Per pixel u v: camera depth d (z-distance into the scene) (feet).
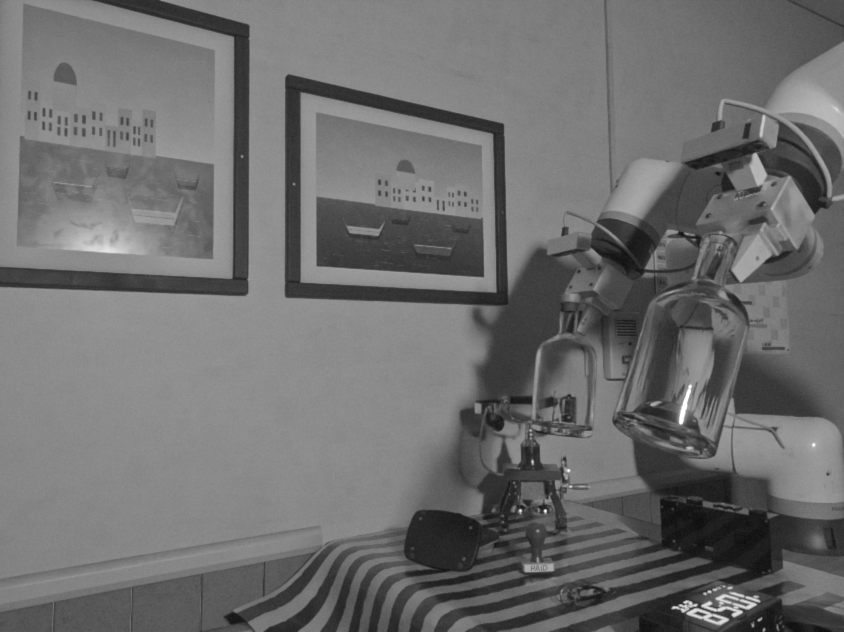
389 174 4.434
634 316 5.529
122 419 3.475
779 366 6.804
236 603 3.695
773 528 3.258
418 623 2.864
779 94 2.270
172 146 3.689
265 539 3.786
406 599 3.025
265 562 3.798
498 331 4.870
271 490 3.871
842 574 3.561
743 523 3.331
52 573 3.232
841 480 3.971
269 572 3.806
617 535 3.991
